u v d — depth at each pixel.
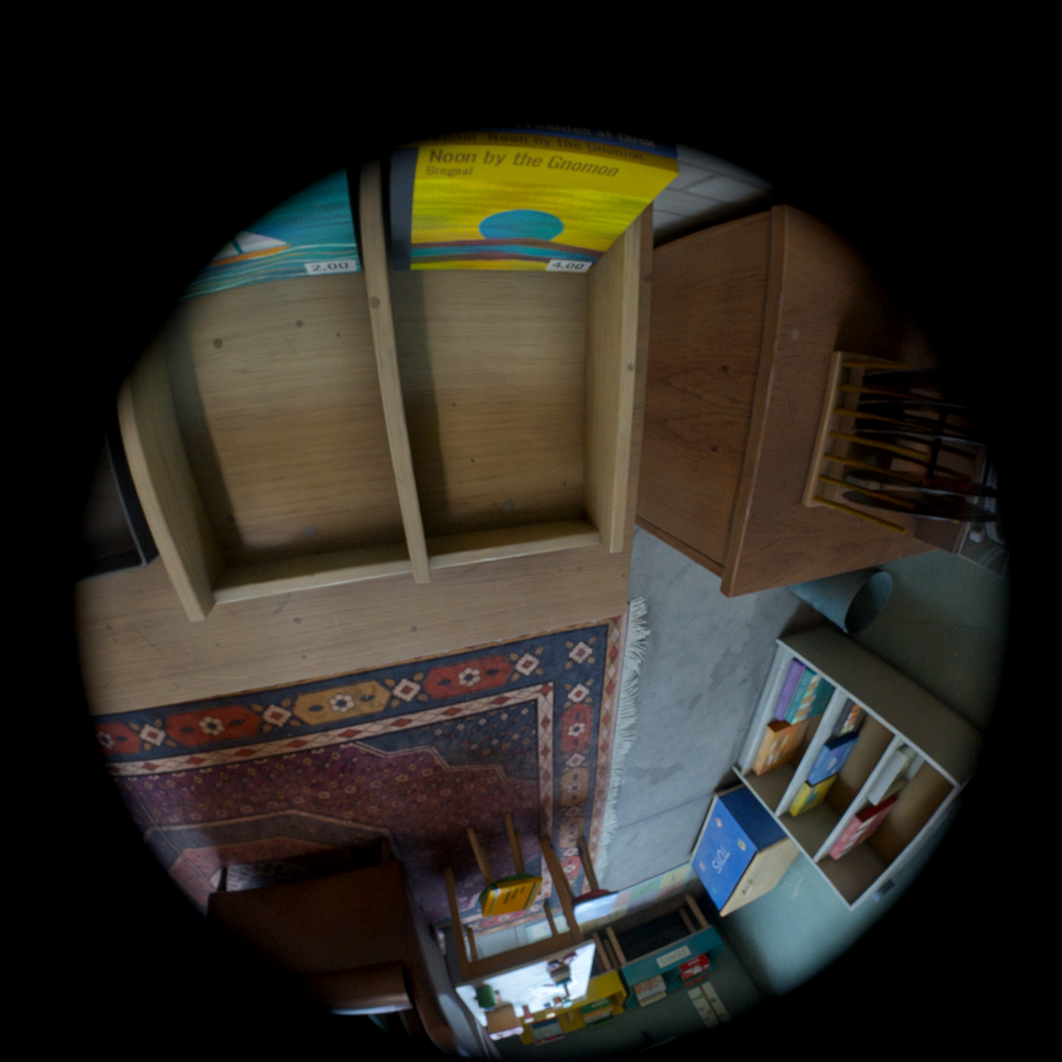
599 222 0.221
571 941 1.552
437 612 0.399
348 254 0.222
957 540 0.508
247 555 0.307
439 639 0.414
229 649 0.348
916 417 0.432
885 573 1.390
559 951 1.490
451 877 1.790
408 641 0.403
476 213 0.202
